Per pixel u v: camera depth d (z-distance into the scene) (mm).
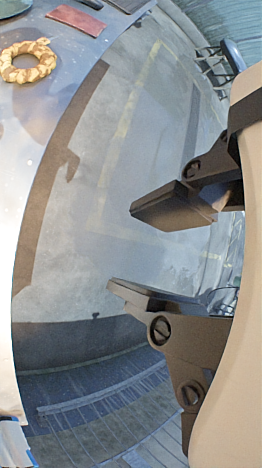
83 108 920
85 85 876
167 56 1357
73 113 886
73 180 992
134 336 1678
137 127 1254
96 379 1067
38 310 933
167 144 1542
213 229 2695
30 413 473
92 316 1245
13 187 187
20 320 844
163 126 1467
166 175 1592
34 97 170
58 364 1055
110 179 1173
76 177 1001
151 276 1673
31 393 659
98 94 960
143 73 1178
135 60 1081
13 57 113
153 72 1257
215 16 858
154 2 228
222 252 3354
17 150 179
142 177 1379
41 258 925
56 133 851
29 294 886
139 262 1514
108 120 1066
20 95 155
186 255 2119
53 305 1007
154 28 1110
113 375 1172
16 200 193
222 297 4468
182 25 1378
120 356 1498
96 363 1292
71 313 1110
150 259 1615
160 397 943
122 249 1353
